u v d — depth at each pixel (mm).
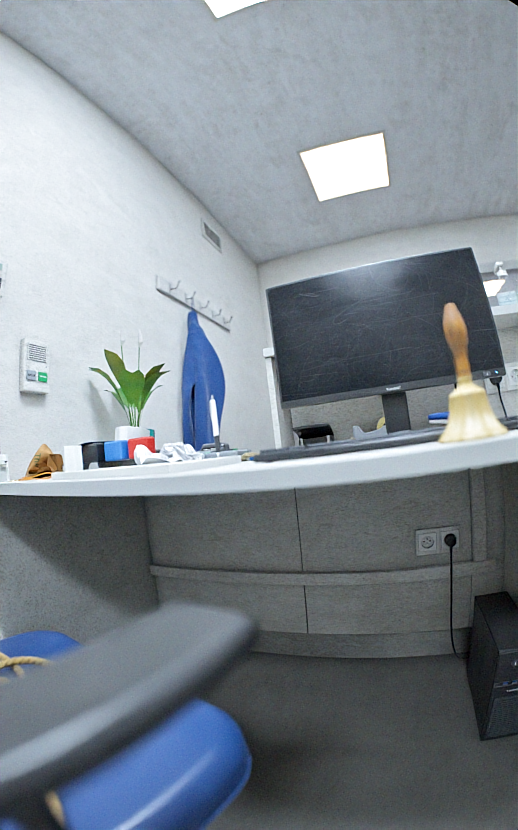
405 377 718
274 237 2836
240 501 1171
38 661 346
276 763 551
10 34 622
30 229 953
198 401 1712
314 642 1036
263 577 1098
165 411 1612
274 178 2070
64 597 893
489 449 283
